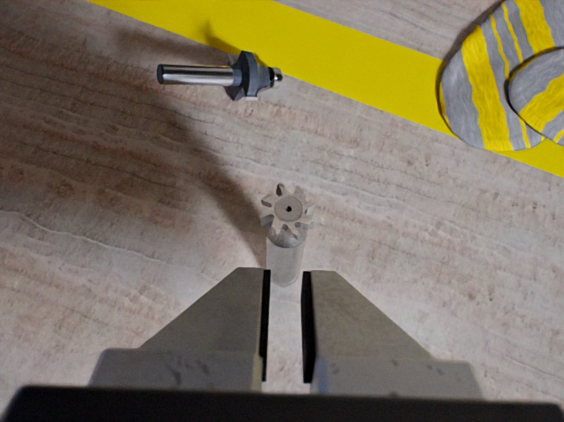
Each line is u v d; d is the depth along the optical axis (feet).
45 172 0.638
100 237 0.602
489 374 0.548
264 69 0.666
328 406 0.226
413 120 0.692
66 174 0.638
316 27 0.760
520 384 0.545
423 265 0.601
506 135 0.677
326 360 0.296
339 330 0.340
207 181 0.640
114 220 0.612
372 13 0.778
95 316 0.561
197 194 0.632
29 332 0.551
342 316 0.355
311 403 0.227
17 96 0.687
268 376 0.540
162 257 0.594
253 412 0.221
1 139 0.657
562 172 0.663
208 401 0.225
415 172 0.656
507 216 0.633
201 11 0.767
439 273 0.597
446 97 0.702
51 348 0.545
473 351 0.559
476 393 0.282
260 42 0.744
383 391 0.280
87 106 0.684
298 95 0.704
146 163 0.649
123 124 0.673
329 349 0.320
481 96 0.704
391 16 0.777
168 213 0.619
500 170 0.662
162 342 0.318
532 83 0.709
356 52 0.741
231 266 0.592
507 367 0.552
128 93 0.696
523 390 0.542
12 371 0.533
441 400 0.232
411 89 0.715
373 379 0.286
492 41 0.747
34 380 0.530
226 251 0.600
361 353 0.318
